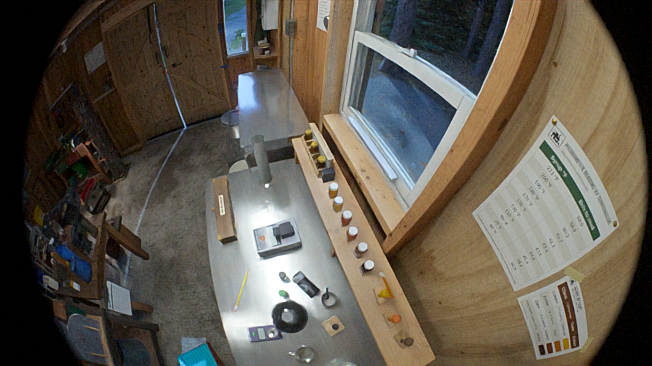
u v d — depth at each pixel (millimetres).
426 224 529
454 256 448
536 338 167
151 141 2257
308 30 1020
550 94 153
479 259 366
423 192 407
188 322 1075
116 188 1662
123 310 635
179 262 1379
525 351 182
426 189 396
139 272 1184
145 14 928
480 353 326
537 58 139
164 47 1425
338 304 644
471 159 294
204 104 2393
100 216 743
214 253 695
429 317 577
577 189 137
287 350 515
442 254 493
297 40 1071
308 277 697
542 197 208
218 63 2044
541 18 80
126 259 1203
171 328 983
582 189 127
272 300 625
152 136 2256
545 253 200
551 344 117
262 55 1534
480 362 315
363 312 503
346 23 576
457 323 437
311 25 954
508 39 140
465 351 388
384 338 454
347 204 727
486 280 344
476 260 375
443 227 476
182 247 1472
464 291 415
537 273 212
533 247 228
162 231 1513
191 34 1533
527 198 240
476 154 288
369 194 650
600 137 79
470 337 377
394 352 424
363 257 612
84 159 1494
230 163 1668
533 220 229
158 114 2080
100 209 1360
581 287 101
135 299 1002
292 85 1356
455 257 444
